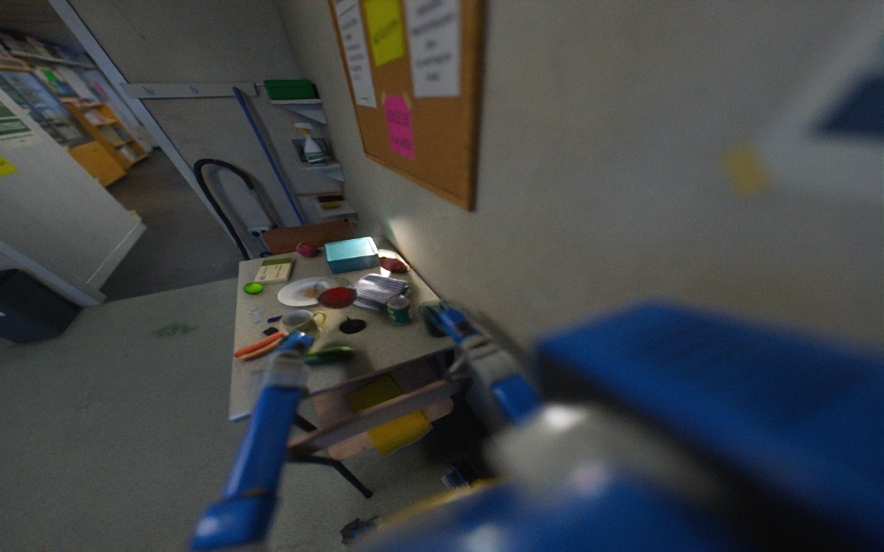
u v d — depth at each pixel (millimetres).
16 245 1671
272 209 2064
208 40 1391
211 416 1326
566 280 425
